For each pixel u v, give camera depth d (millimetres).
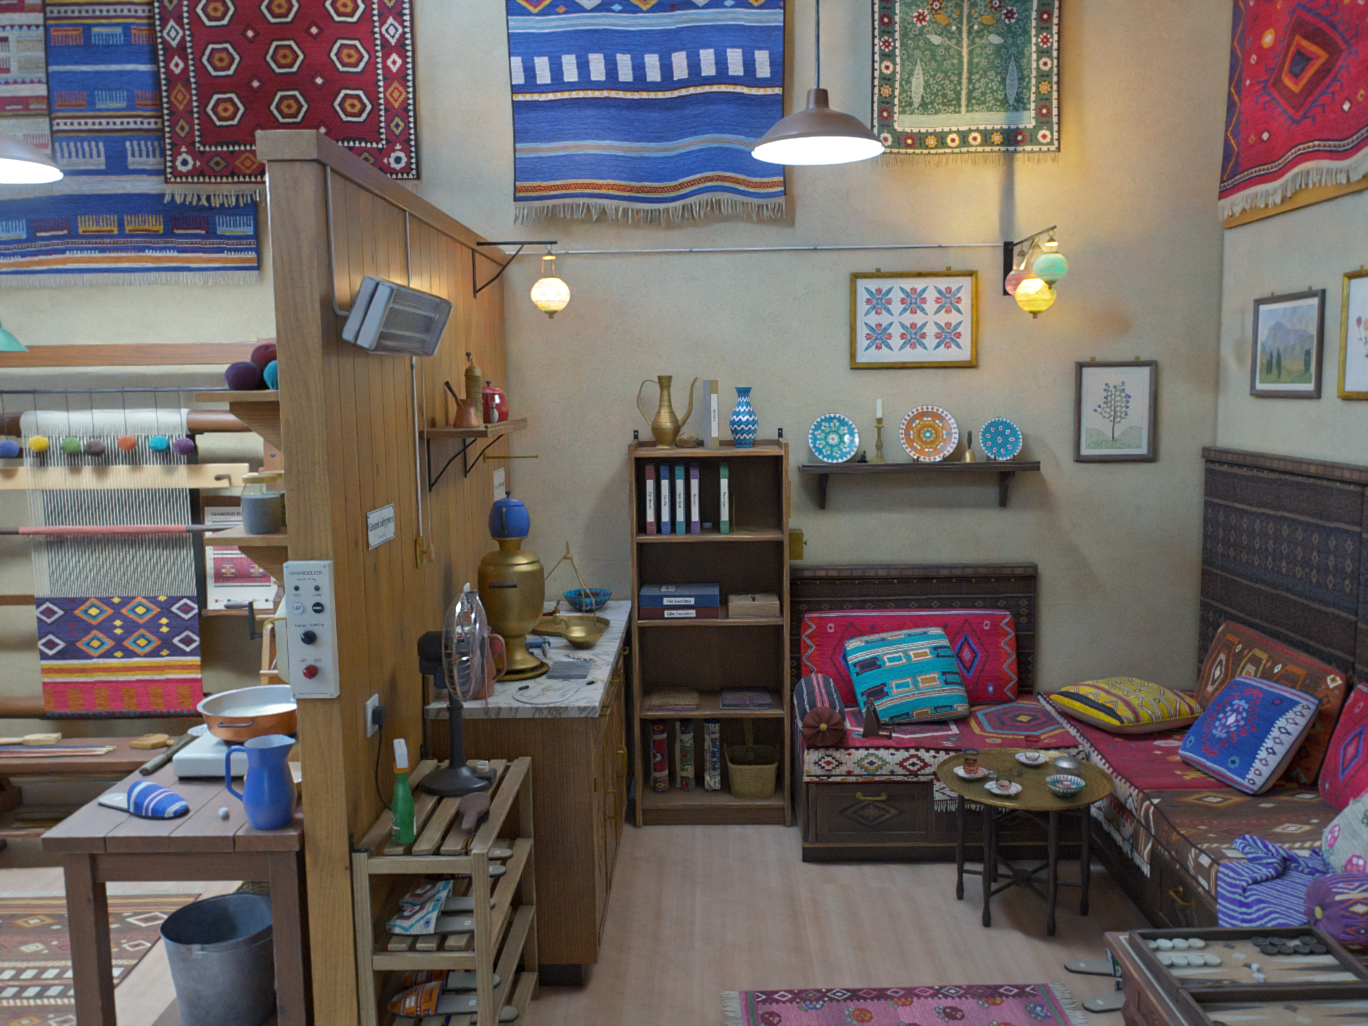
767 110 4490
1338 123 3659
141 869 2602
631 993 3322
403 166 4531
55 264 4624
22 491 4768
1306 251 3948
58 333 4689
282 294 2430
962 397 4664
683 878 4084
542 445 4713
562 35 4464
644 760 4797
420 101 4560
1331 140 3702
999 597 4710
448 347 3634
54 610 4505
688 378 4672
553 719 3251
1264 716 3634
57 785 4901
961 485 4706
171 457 4562
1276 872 2970
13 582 4814
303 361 2446
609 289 4635
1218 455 4505
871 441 4690
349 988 2611
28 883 4128
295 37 4474
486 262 4284
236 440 4730
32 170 3451
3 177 3556
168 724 4877
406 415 3115
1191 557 4726
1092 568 4738
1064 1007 3213
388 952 2623
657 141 4509
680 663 4797
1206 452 4613
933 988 3311
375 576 2806
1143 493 4698
